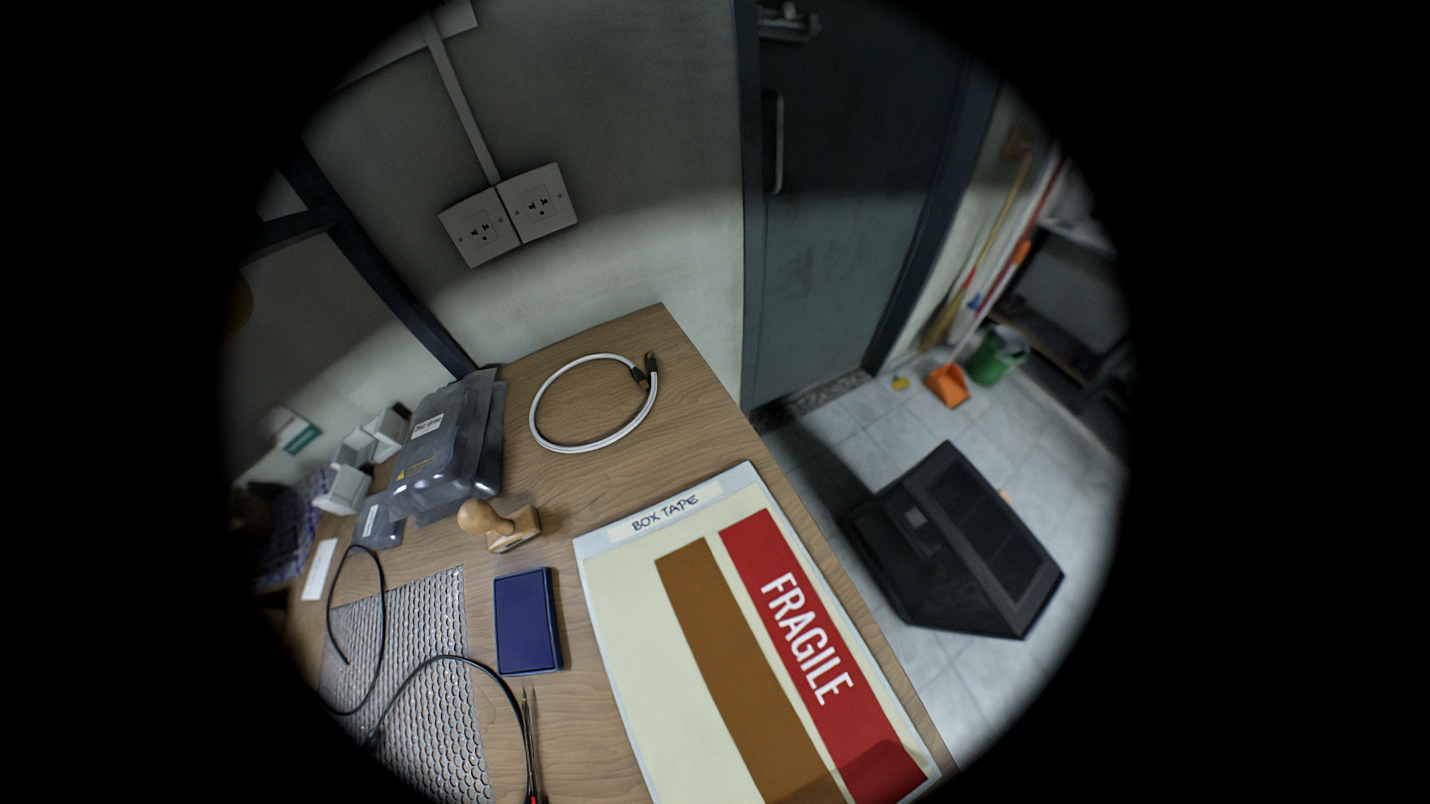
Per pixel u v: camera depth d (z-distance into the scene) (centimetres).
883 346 105.8
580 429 30.6
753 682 13.0
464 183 23.1
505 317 38.3
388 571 21.0
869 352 114.5
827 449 101.2
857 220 58.5
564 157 25.8
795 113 35.4
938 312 97.7
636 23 16.3
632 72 20.6
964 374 108.3
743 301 54.7
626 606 17.7
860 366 124.0
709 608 16.8
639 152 28.4
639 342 39.4
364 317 26.9
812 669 12.7
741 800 8.0
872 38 24.4
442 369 39.1
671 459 26.2
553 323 42.8
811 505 88.6
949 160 45.9
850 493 87.9
